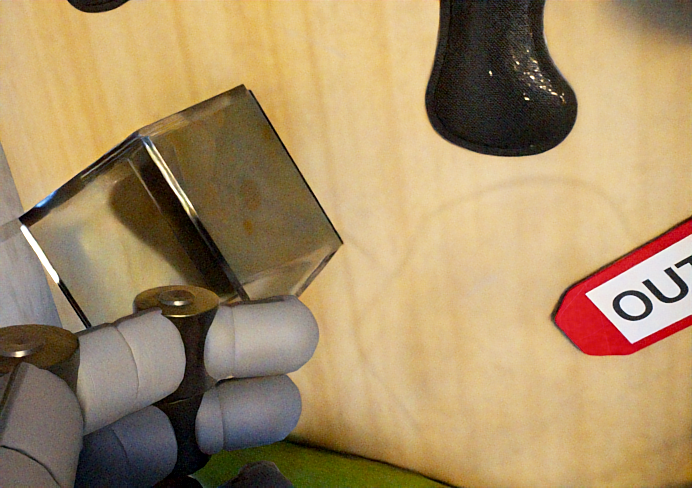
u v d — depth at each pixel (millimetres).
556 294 239
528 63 211
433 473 297
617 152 212
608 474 256
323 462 295
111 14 286
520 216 235
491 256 246
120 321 78
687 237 209
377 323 281
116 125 308
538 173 227
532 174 228
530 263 240
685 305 217
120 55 292
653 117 204
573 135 217
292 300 89
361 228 267
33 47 314
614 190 217
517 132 220
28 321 364
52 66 313
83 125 318
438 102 230
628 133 209
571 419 255
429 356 275
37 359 67
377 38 235
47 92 321
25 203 360
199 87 279
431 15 224
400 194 254
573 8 203
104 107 307
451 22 219
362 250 271
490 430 274
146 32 281
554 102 212
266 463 104
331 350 298
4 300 350
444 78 226
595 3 200
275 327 86
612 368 240
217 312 85
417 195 250
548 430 262
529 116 216
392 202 256
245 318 85
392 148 248
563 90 212
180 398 84
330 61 247
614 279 225
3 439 53
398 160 249
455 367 271
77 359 70
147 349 77
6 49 323
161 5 272
